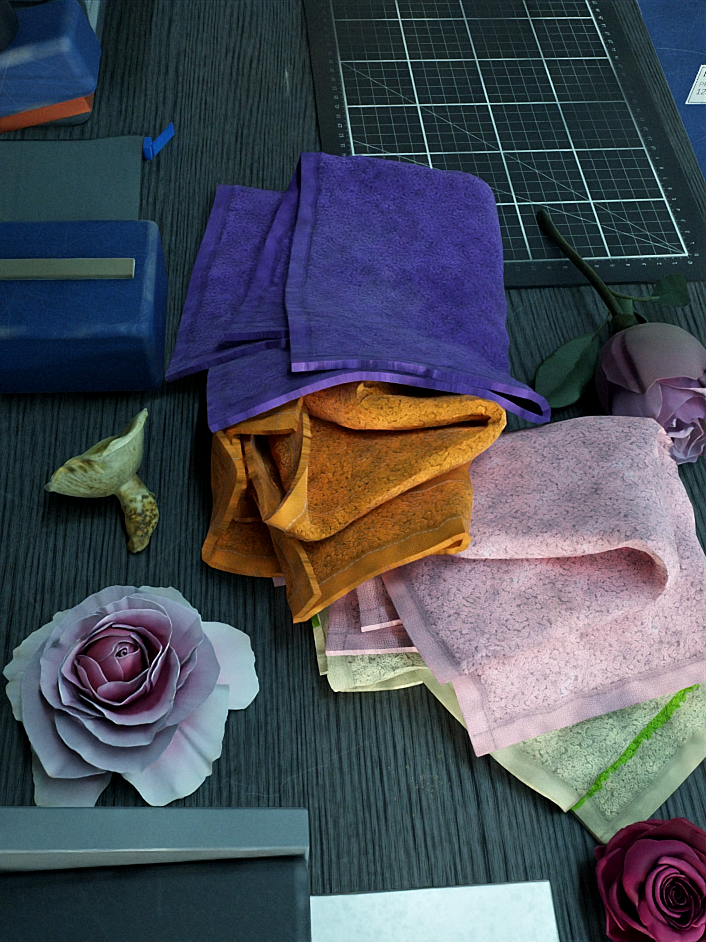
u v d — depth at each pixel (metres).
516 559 0.398
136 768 0.366
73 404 0.492
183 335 0.510
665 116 0.649
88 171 0.586
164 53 0.655
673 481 0.423
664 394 0.454
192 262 0.550
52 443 0.478
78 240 0.473
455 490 0.400
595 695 0.393
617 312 0.509
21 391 0.478
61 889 0.219
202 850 0.215
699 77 1.236
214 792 0.391
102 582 0.438
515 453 0.431
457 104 0.638
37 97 0.359
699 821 0.396
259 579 0.444
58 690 0.378
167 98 0.629
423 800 0.394
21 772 0.391
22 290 0.453
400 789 0.396
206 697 0.377
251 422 0.425
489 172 0.602
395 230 0.544
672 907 0.351
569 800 0.385
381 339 0.455
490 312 0.527
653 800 0.395
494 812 0.393
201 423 0.490
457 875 0.379
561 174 0.605
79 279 0.459
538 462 0.423
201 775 0.387
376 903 0.294
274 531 0.411
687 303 0.524
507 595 0.390
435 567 0.401
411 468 0.398
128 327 0.446
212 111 0.624
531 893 0.298
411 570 0.404
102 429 0.484
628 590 0.383
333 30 0.675
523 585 0.391
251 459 0.423
